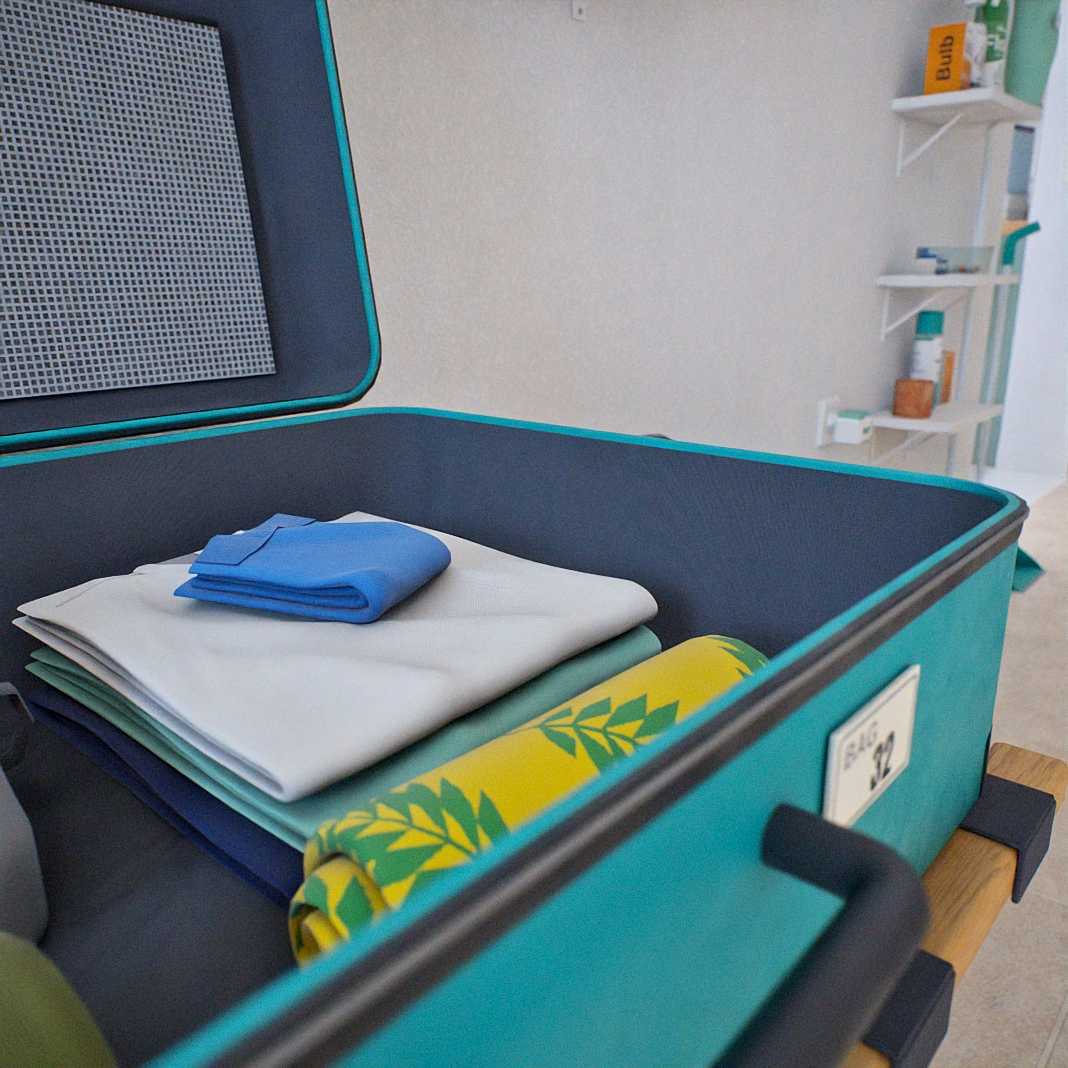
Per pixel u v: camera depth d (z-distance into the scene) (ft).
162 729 1.182
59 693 1.503
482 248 3.144
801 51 4.528
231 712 1.073
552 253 3.417
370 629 1.263
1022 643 6.022
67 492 1.586
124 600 1.403
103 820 1.223
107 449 1.627
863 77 5.088
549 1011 0.521
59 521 1.584
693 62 3.869
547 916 0.502
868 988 0.553
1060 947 3.314
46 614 1.409
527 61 3.147
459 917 0.434
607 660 1.398
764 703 0.651
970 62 5.289
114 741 1.307
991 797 1.303
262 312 2.223
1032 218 10.568
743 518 1.544
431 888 0.441
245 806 1.097
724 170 4.196
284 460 1.905
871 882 0.637
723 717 0.617
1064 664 5.697
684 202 4.002
